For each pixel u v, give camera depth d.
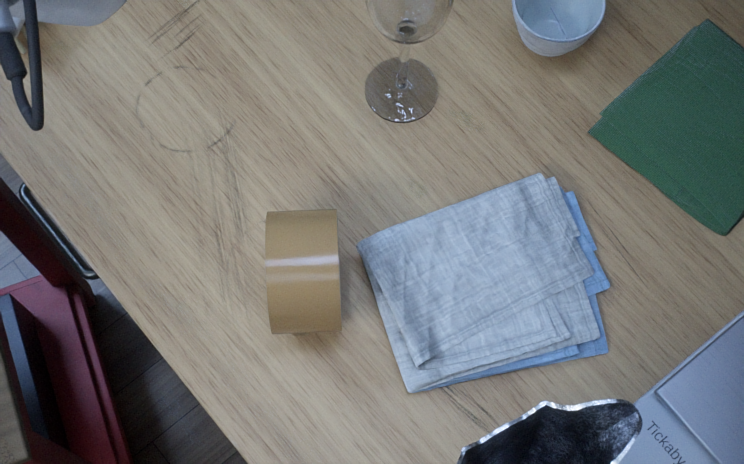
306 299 0.664
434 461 0.702
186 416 1.558
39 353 1.412
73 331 1.450
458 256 0.736
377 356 0.728
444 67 0.811
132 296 0.741
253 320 0.736
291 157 0.782
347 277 0.748
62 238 0.830
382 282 0.715
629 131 0.787
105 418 1.421
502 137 0.790
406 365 0.708
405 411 0.714
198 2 0.830
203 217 0.764
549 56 0.798
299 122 0.792
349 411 0.713
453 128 0.792
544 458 0.648
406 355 0.711
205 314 0.737
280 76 0.807
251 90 0.802
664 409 0.687
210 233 0.759
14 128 0.788
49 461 0.953
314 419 0.711
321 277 0.661
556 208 0.756
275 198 0.770
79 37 0.817
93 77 0.804
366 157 0.783
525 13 0.802
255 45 0.816
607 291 0.747
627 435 0.579
